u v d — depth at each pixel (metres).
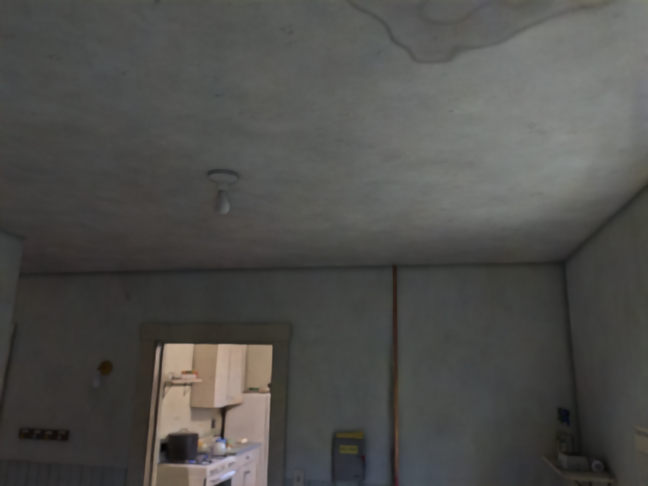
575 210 2.267
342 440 3.272
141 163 1.833
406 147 1.659
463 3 1.004
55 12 1.053
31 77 1.294
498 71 1.229
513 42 1.120
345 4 1.013
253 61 1.208
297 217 2.454
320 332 3.539
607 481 2.418
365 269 3.576
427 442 3.239
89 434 3.712
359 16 1.047
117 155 1.767
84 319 3.935
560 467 2.655
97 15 1.059
